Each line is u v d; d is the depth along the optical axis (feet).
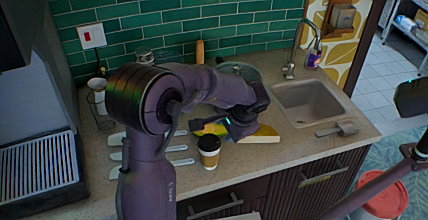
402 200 6.117
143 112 1.029
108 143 3.211
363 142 3.780
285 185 3.908
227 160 3.323
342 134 3.679
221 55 4.438
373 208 5.823
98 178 3.006
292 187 4.030
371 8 4.860
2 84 2.377
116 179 3.025
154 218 1.309
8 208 2.433
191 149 3.357
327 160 3.889
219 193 3.428
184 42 4.027
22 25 1.717
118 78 1.035
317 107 4.609
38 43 2.073
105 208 2.824
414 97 1.548
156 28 3.706
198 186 3.091
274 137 3.490
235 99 1.626
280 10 4.251
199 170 3.206
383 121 8.751
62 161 2.905
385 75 10.237
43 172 2.667
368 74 10.118
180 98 1.135
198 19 3.859
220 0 3.780
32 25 1.981
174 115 1.093
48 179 2.631
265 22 4.309
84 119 3.453
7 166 2.654
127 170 1.206
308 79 4.342
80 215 2.747
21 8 1.756
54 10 2.993
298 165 3.700
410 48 11.764
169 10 3.601
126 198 1.248
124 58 3.816
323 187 4.412
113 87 1.035
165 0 3.483
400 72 10.508
